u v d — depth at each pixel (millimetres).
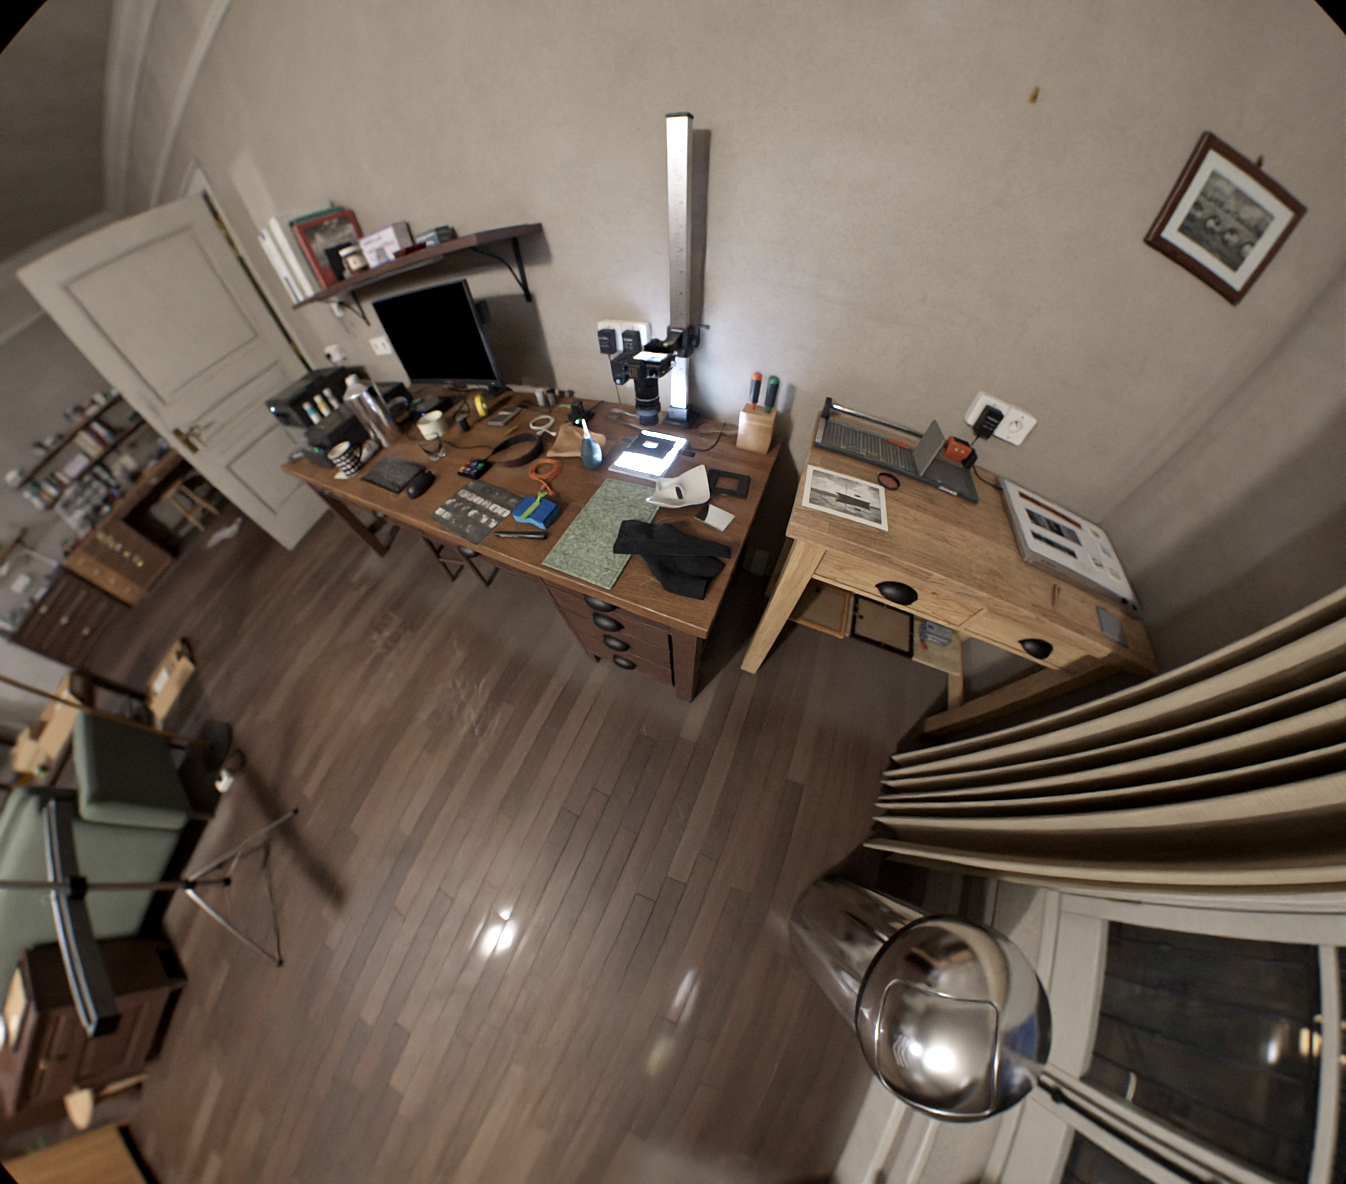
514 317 912
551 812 1034
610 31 247
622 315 822
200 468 1008
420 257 571
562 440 915
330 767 1032
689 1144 454
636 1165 407
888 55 198
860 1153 367
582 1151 425
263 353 1130
